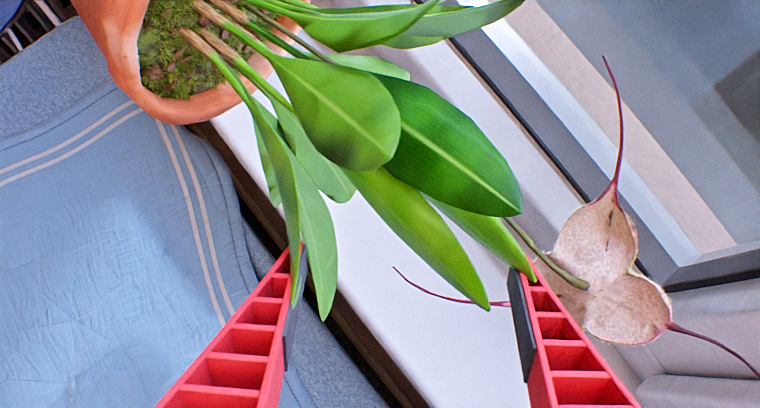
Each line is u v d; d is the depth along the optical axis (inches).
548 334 7.23
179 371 21.55
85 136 23.21
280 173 7.99
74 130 23.22
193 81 10.67
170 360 21.65
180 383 5.93
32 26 53.10
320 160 10.67
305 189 9.52
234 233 22.92
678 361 13.90
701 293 13.04
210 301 22.09
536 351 6.65
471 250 17.13
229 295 22.09
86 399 20.79
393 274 16.81
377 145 6.11
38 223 22.35
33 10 44.60
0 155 22.73
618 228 9.27
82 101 23.49
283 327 6.77
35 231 22.28
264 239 56.81
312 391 22.02
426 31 8.97
